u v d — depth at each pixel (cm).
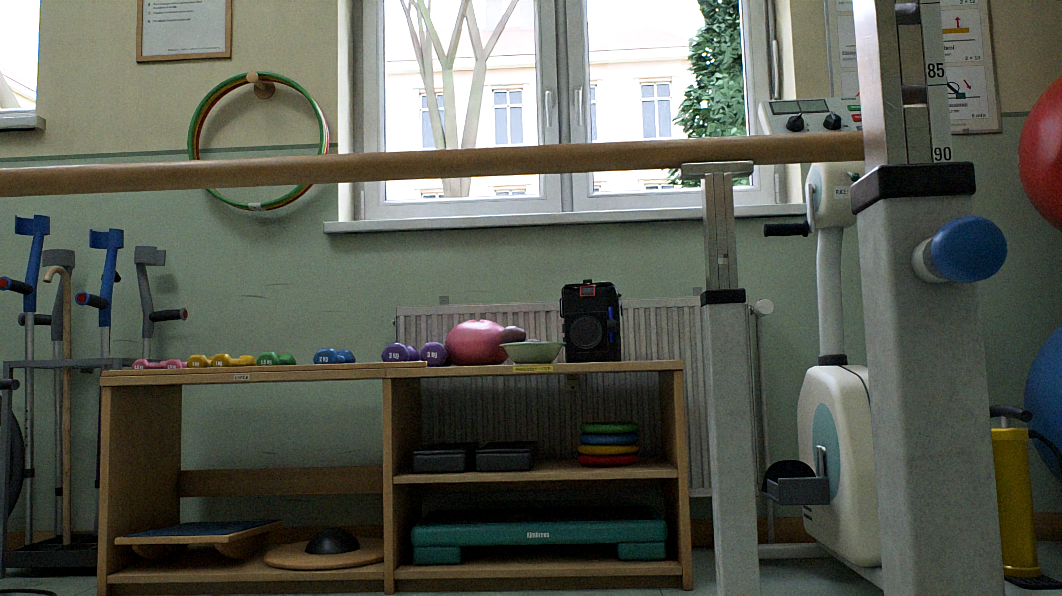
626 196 289.4
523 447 230.9
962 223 42.5
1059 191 222.1
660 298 255.9
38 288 280.9
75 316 279.1
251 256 277.7
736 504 110.5
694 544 258.2
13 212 284.3
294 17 285.8
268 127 282.1
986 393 46.6
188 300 277.3
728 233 115.0
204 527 234.9
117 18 289.7
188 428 272.7
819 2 275.3
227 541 213.7
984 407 46.4
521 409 254.5
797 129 215.7
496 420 255.2
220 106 283.9
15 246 283.0
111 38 289.0
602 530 214.0
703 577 218.4
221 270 277.8
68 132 286.2
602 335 230.2
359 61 302.7
